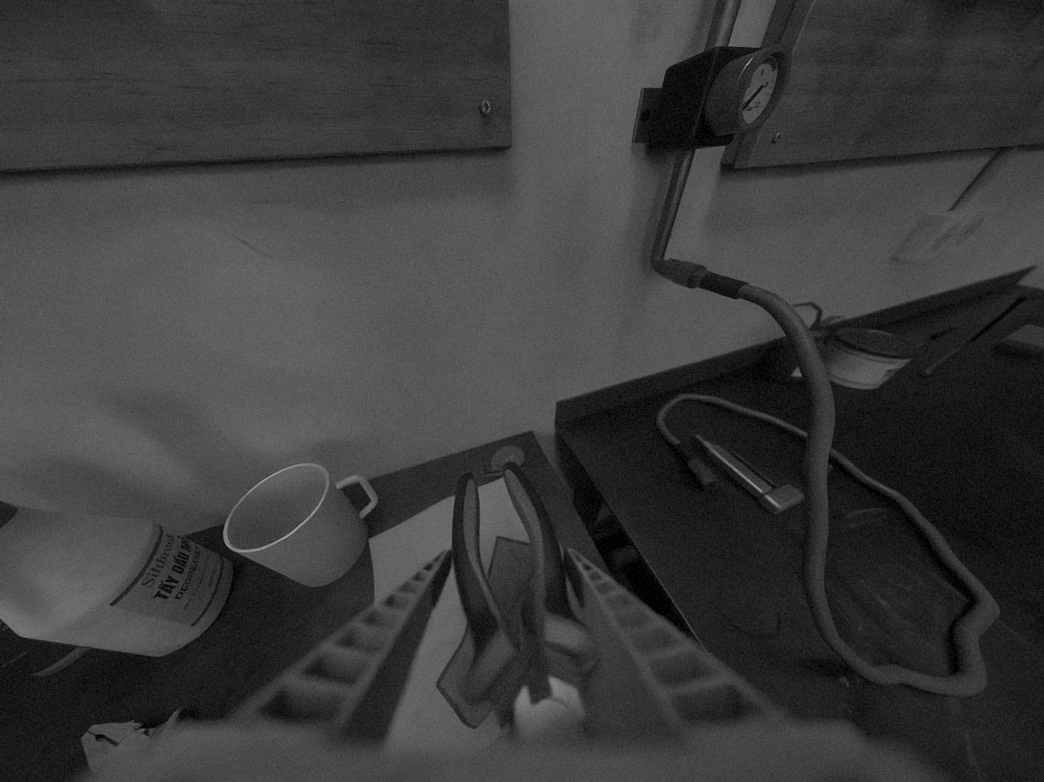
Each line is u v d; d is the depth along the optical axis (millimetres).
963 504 368
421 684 264
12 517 204
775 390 569
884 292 658
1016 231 697
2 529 200
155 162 183
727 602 301
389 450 432
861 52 268
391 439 420
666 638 79
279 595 331
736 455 431
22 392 244
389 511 407
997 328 707
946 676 243
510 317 362
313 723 59
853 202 444
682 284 295
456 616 304
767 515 371
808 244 468
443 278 304
